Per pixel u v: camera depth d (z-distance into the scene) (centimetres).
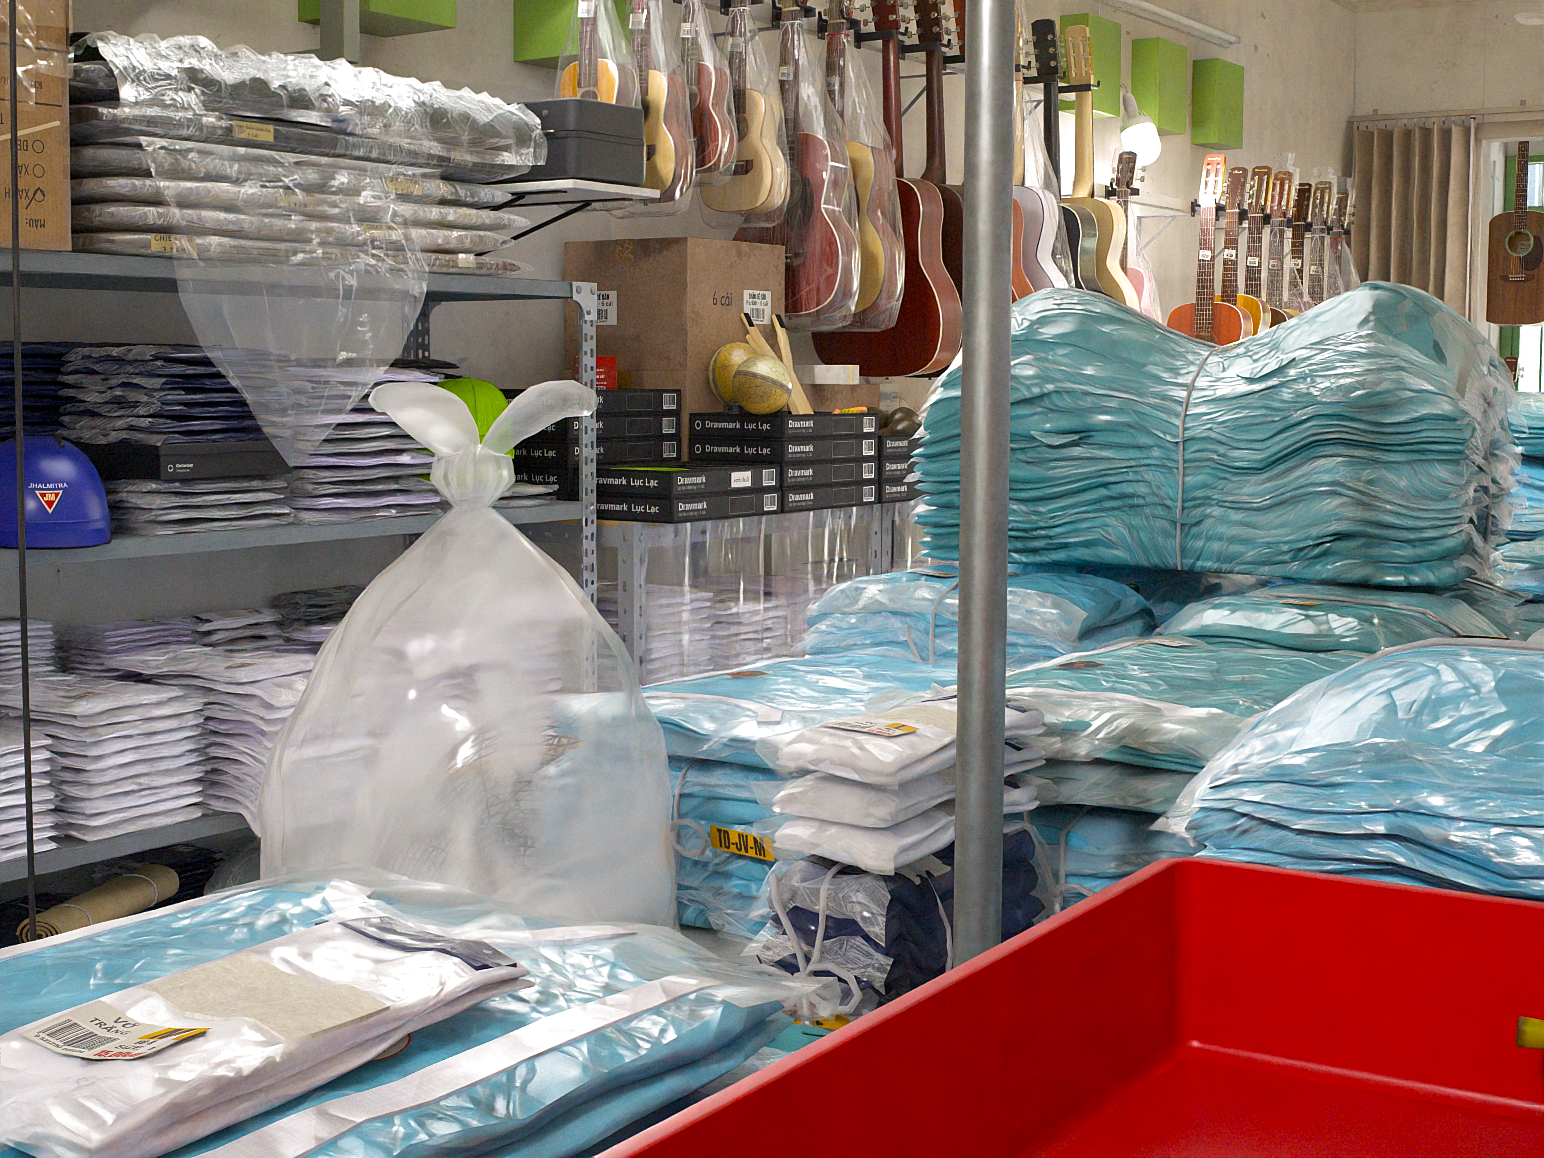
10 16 144.9
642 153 393.0
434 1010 63.9
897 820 110.1
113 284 358.6
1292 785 94.2
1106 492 191.8
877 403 503.7
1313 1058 73.0
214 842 387.4
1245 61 788.0
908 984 112.7
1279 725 97.2
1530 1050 68.7
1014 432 195.5
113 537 308.6
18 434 148.1
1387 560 180.5
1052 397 194.1
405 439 356.3
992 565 101.5
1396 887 70.9
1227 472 186.9
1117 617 186.4
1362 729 93.4
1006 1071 63.3
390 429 350.1
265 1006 60.4
